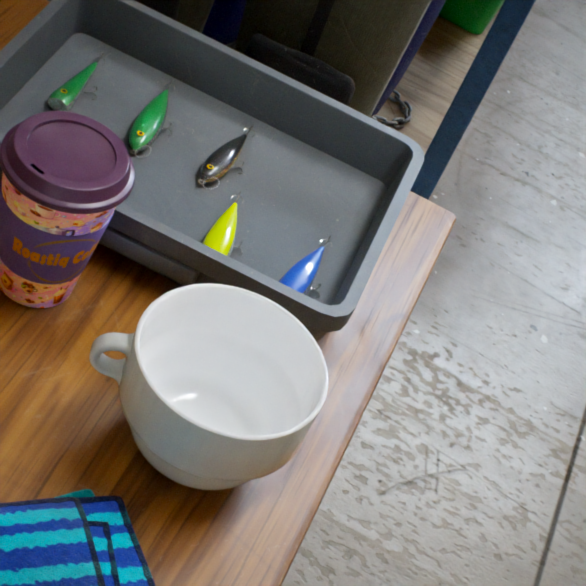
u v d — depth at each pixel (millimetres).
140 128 1040
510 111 2862
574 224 2660
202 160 1061
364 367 969
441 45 2651
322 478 887
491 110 2841
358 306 1011
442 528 2027
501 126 2812
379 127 1086
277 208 1051
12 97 1029
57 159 842
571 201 2710
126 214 923
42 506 786
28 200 830
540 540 2073
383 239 993
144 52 1107
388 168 1099
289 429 792
